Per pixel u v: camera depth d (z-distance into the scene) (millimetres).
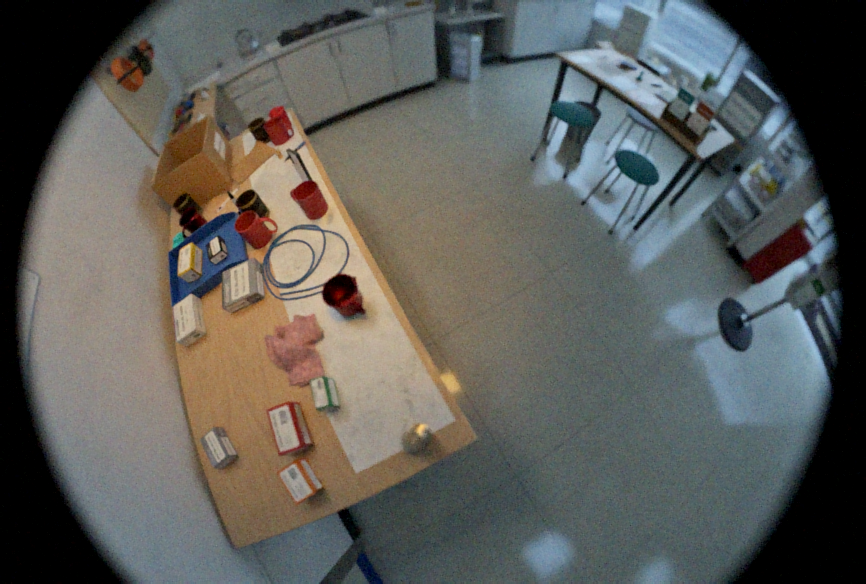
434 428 599
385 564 1084
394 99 2376
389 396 630
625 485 1136
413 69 2123
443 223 1769
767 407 1135
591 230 1697
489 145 2036
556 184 1855
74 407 303
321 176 910
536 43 2420
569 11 2102
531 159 1944
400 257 1694
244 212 749
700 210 1739
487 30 2421
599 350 1413
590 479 1173
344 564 875
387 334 685
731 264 1545
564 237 1685
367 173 1988
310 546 790
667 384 1303
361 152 2091
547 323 1490
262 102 1732
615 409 1290
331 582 732
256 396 644
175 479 481
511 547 1084
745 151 1577
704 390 1258
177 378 678
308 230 820
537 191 1835
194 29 1217
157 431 509
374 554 1106
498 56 2580
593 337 1442
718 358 1314
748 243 1374
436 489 1221
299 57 1585
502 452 1267
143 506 351
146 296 675
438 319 1537
